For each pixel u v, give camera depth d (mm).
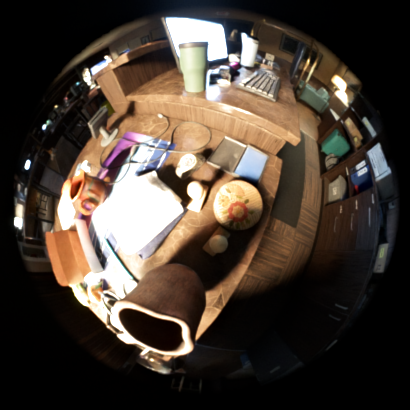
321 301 388
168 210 224
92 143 355
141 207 212
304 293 637
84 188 190
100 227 261
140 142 326
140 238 197
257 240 257
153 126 350
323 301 368
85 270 192
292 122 235
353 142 491
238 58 366
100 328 308
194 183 214
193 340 62
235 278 235
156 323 116
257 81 277
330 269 514
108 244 244
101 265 231
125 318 77
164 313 72
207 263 245
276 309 789
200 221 270
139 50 107
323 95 1073
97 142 352
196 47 111
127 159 315
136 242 194
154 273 155
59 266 110
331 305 259
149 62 235
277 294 847
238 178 290
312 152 1294
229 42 317
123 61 114
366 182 404
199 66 172
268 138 277
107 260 237
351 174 610
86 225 259
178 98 269
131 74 226
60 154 1496
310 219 1043
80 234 213
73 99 1350
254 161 293
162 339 80
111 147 336
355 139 461
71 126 739
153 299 89
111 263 236
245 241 257
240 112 246
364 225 303
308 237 992
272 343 426
